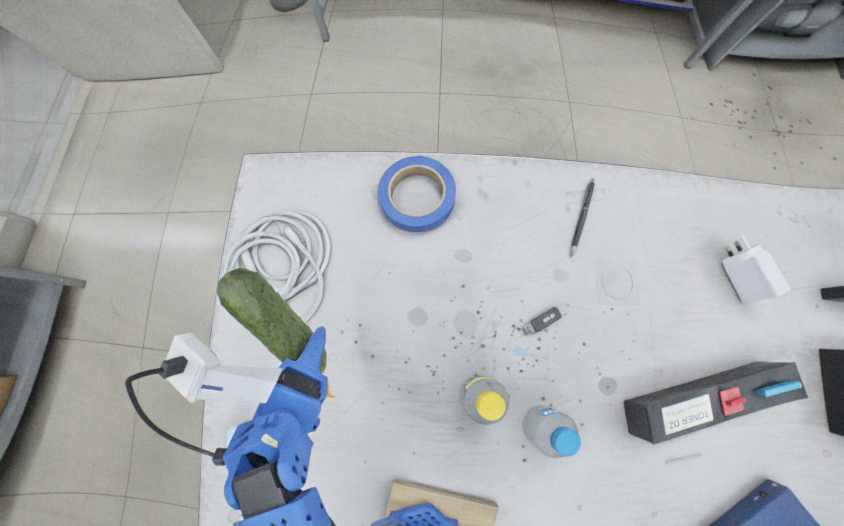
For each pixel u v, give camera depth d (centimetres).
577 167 50.6
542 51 149.7
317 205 49.2
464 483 40.6
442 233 48.1
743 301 45.0
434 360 44.2
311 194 49.6
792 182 134.9
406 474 40.9
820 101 145.9
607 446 41.4
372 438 41.9
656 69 148.8
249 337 44.8
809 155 138.5
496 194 49.5
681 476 40.1
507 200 49.3
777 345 44.1
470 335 44.9
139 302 122.1
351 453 41.4
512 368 43.9
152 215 130.8
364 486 40.5
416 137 137.8
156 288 123.5
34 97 147.5
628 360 44.0
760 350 43.9
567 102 142.5
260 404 24.9
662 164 135.7
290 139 138.1
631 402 40.8
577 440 33.1
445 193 46.8
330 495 40.1
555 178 50.1
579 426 42.1
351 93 143.4
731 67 150.6
